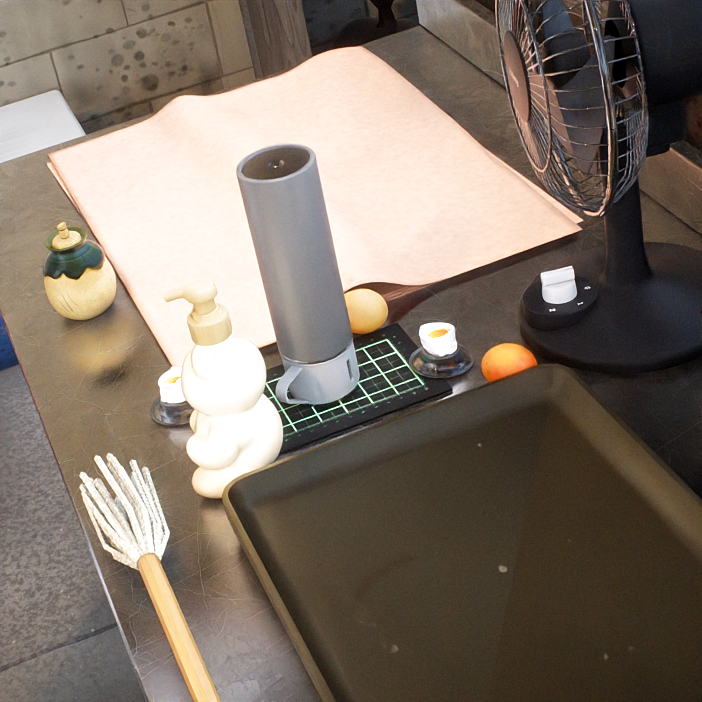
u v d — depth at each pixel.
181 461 1.398
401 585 1.183
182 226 1.760
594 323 1.400
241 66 3.896
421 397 1.399
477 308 1.508
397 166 1.770
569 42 1.284
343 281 1.537
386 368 1.449
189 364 1.301
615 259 1.404
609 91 1.179
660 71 1.262
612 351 1.373
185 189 1.835
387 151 1.807
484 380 1.407
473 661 1.103
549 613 1.127
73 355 1.588
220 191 1.805
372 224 1.665
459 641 1.122
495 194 1.675
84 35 3.726
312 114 1.919
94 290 1.610
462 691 1.082
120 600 1.258
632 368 1.363
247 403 1.296
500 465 1.278
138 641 1.213
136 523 1.252
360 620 1.161
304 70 2.038
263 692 1.141
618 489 1.224
